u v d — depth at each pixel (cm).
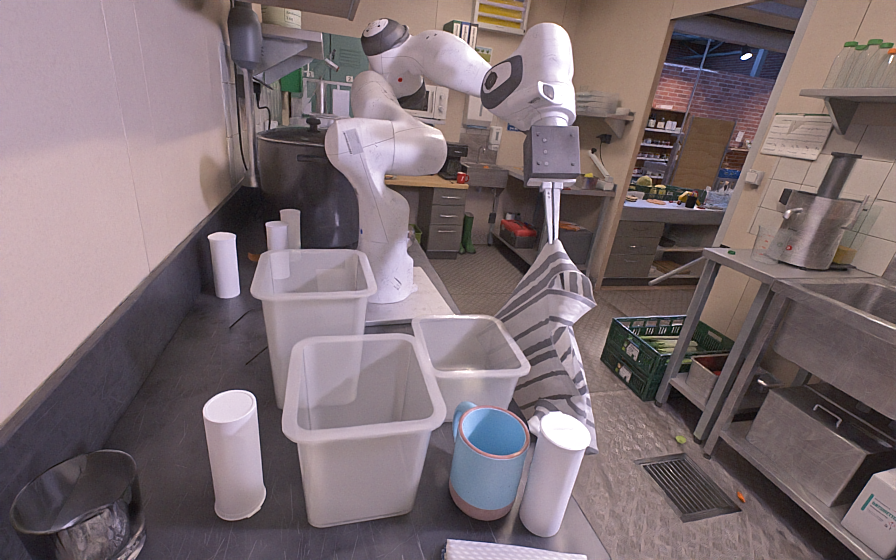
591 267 363.1
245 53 115.3
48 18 43.8
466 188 363.1
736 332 234.6
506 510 46.5
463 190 365.0
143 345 61.7
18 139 39.6
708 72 796.0
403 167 83.1
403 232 89.1
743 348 173.5
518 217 438.1
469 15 358.4
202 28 98.1
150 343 64.2
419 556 42.5
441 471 52.7
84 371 46.7
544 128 67.2
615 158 332.9
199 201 95.8
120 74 59.1
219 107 113.6
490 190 429.1
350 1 91.1
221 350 71.4
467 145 365.6
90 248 51.6
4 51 37.8
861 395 134.7
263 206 118.6
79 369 45.8
